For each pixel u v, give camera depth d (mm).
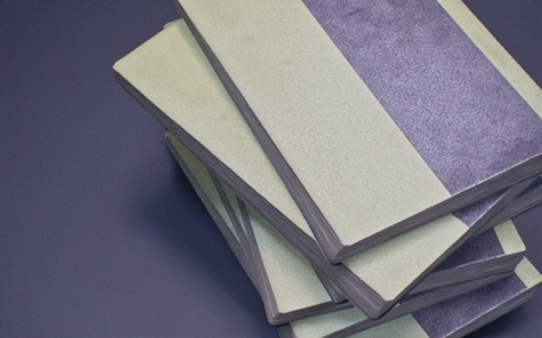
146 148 555
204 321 496
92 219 529
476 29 442
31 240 522
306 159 404
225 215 489
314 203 392
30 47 597
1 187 541
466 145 406
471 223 405
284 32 442
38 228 526
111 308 500
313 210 395
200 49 458
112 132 561
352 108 418
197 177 502
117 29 604
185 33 463
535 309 499
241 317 497
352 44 438
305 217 406
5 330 493
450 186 395
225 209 491
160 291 505
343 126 413
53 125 564
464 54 434
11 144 557
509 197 425
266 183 418
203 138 431
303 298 425
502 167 400
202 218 529
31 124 565
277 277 431
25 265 514
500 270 448
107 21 608
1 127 563
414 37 440
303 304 423
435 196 392
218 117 437
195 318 497
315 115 416
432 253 398
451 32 441
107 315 498
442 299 460
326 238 391
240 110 434
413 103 419
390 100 420
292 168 401
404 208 389
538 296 503
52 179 544
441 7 450
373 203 391
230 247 520
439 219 407
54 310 500
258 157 425
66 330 493
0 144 557
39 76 584
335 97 421
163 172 546
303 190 398
